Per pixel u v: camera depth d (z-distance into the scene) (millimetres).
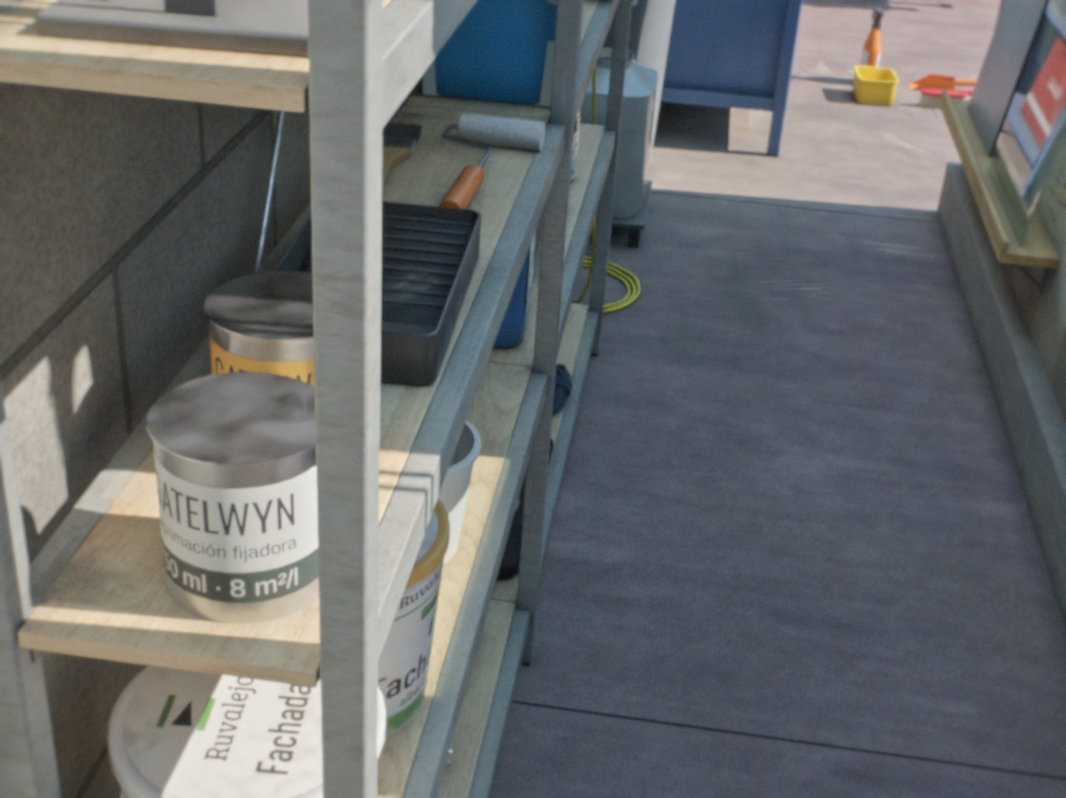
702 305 3433
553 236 1861
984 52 5718
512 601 2181
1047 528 2570
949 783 2052
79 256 1008
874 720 2161
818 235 3877
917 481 2780
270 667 850
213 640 868
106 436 1097
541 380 1943
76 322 1016
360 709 855
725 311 3411
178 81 677
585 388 3029
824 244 3823
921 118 4880
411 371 1154
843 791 2024
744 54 4321
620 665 2236
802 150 4501
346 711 857
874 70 5084
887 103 4971
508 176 1608
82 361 1035
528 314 2122
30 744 909
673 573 2461
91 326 1043
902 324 3410
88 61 687
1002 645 2342
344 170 686
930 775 2064
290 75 687
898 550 2566
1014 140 3432
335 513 786
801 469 2792
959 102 3818
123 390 1120
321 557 803
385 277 1305
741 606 2390
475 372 1215
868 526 2629
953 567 2530
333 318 727
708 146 4477
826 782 2038
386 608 923
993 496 2749
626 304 3394
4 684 885
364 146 679
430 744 1310
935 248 3848
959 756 2103
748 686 2211
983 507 2712
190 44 714
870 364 3212
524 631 2119
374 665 860
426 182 1575
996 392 3090
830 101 4989
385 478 1040
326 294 721
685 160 4348
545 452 2024
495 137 1678
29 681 894
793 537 2582
